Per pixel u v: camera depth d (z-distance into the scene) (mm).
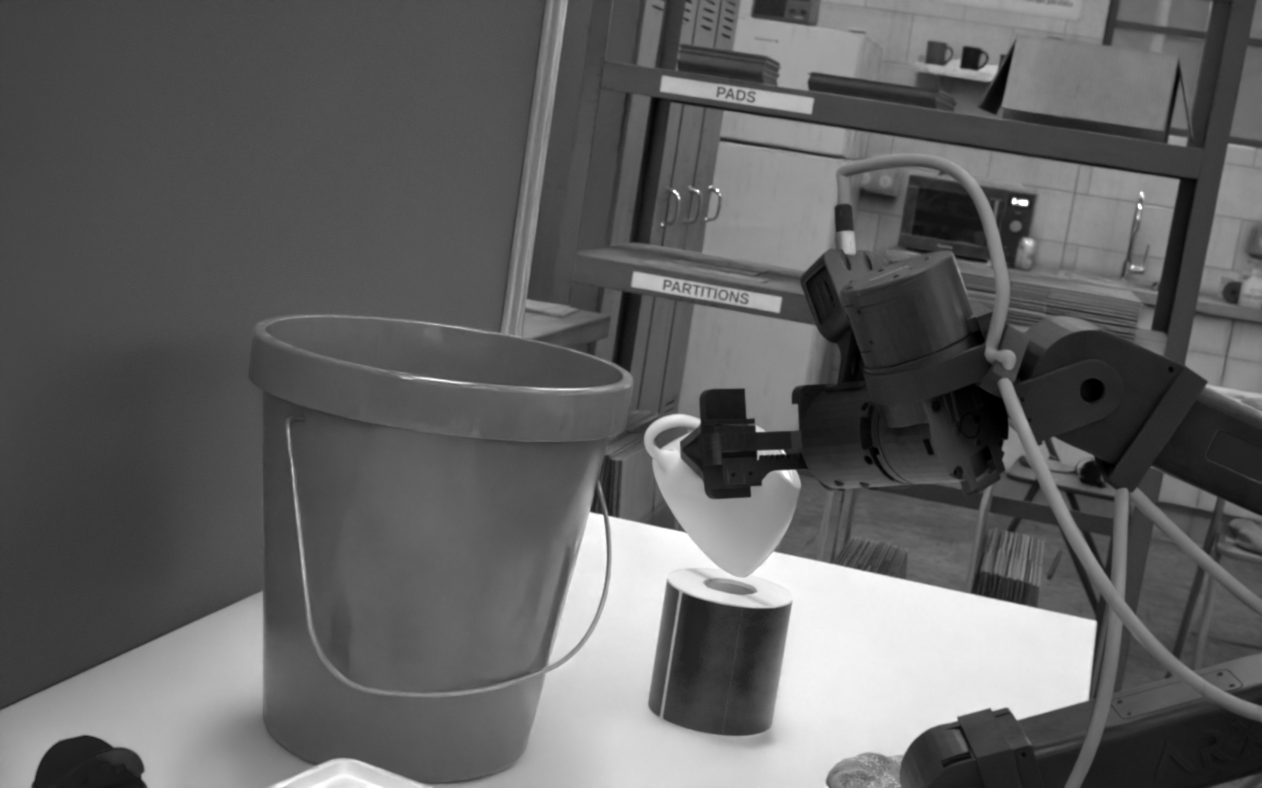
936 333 898
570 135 4555
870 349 914
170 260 1301
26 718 1185
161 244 1285
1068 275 7061
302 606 1157
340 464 1120
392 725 1155
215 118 1326
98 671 1292
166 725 1210
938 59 7075
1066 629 1841
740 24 6596
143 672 1304
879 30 7271
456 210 1829
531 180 2002
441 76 1726
